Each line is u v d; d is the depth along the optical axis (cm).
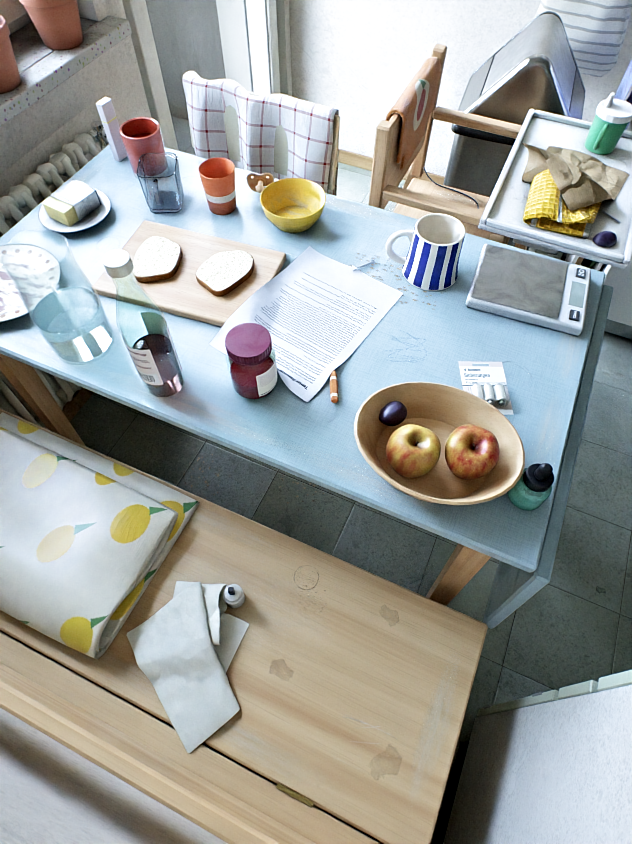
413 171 143.1
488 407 75.7
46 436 111.3
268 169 125.6
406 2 184.4
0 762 53.7
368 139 229.5
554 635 135.1
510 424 73.9
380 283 97.0
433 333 90.9
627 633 135.5
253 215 107.2
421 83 110.6
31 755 61.9
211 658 87.0
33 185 117.3
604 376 179.0
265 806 79.4
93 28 124.3
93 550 92.8
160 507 98.9
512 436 73.4
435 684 88.3
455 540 72.7
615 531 150.0
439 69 116.3
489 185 166.2
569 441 82.7
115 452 162.2
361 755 82.9
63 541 93.8
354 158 238.1
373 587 96.7
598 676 130.1
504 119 149.0
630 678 61.5
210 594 92.8
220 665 87.3
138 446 163.4
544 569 72.0
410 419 80.6
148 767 52.0
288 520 151.0
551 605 139.0
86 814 51.9
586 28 160.9
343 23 197.9
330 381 84.3
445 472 75.9
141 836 54.1
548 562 72.5
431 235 96.9
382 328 91.4
